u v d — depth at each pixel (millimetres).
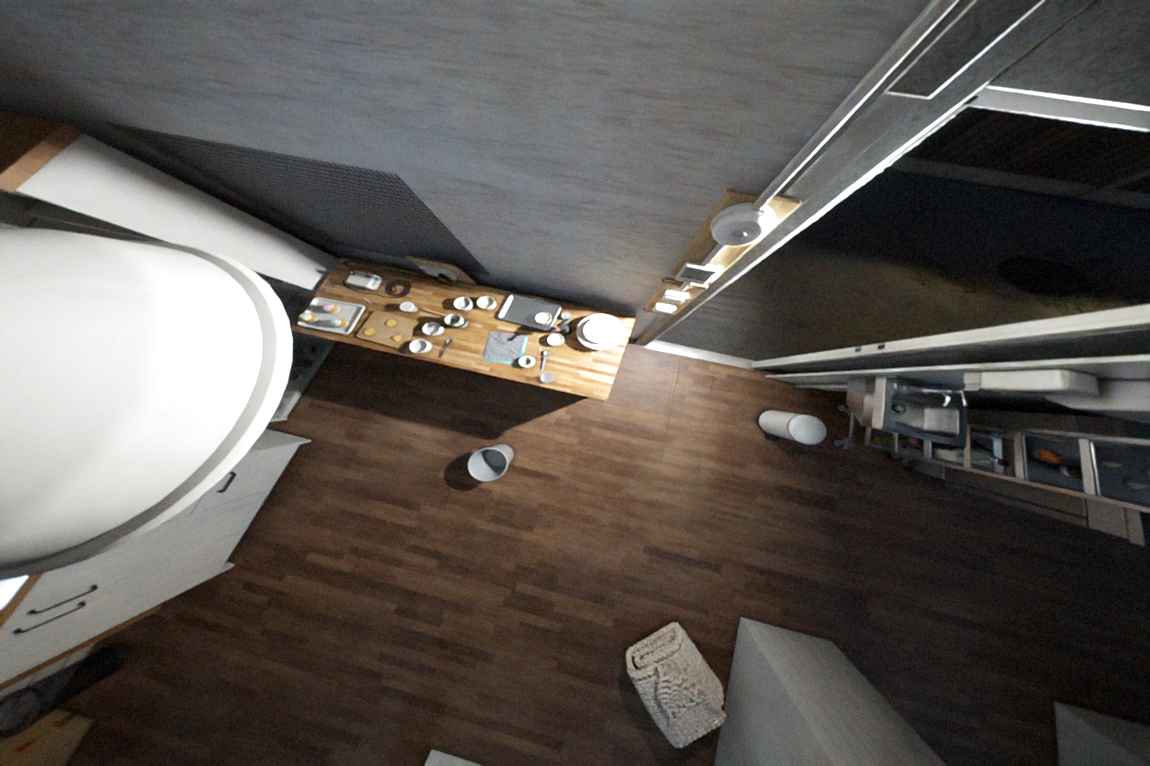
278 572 1856
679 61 365
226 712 1658
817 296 2406
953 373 1101
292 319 2171
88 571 1254
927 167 2699
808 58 335
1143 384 780
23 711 1508
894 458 1995
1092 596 1795
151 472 192
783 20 308
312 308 1413
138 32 496
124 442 177
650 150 506
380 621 1778
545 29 366
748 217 509
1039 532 1898
